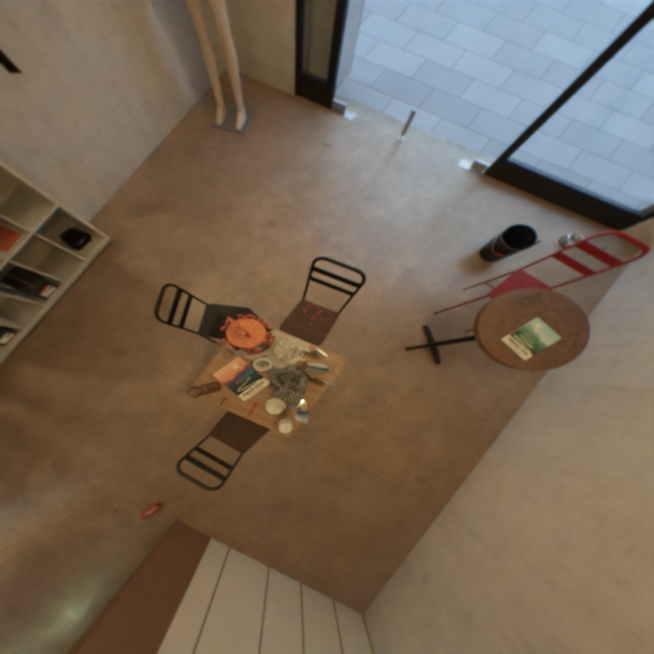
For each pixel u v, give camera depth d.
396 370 1.716
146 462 1.692
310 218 1.796
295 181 1.817
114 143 1.616
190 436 1.700
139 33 1.369
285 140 1.839
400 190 1.804
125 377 1.732
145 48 1.430
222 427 1.259
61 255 1.724
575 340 0.981
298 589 1.573
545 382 1.660
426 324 1.736
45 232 1.629
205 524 1.660
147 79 1.533
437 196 1.798
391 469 1.672
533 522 1.198
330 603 1.581
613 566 0.912
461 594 1.242
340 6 1.329
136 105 1.576
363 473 1.672
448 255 1.767
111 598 1.634
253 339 0.796
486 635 1.067
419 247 1.774
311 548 1.643
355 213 1.796
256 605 1.353
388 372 1.716
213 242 1.792
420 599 1.385
